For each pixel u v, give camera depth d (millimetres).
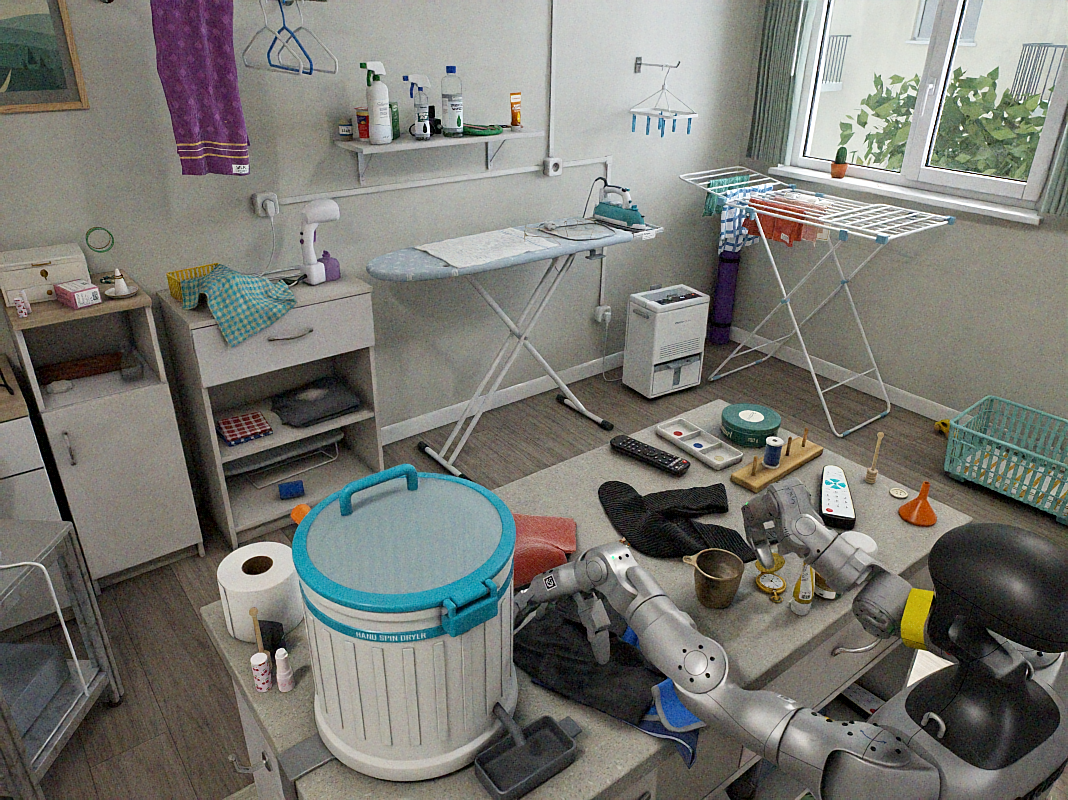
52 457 2375
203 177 2596
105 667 2078
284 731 997
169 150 2504
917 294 3645
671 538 1324
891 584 1006
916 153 3549
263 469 3082
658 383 3815
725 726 809
